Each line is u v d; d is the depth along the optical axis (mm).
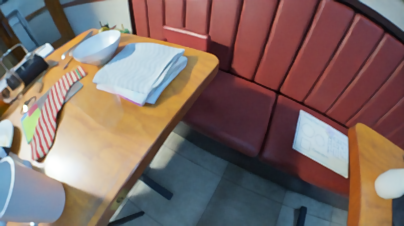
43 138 185
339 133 575
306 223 687
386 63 331
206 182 858
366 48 358
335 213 700
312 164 491
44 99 248
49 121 208
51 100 242
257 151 535
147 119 237
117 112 242
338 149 523
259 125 592
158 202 761
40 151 167
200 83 296
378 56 341
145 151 204
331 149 523
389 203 139
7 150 113
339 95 549
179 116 262
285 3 433
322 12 383
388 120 438
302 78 605
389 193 128
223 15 587
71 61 352
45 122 206
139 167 197
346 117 585
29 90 271
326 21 395
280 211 748
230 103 654
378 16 255
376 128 504
